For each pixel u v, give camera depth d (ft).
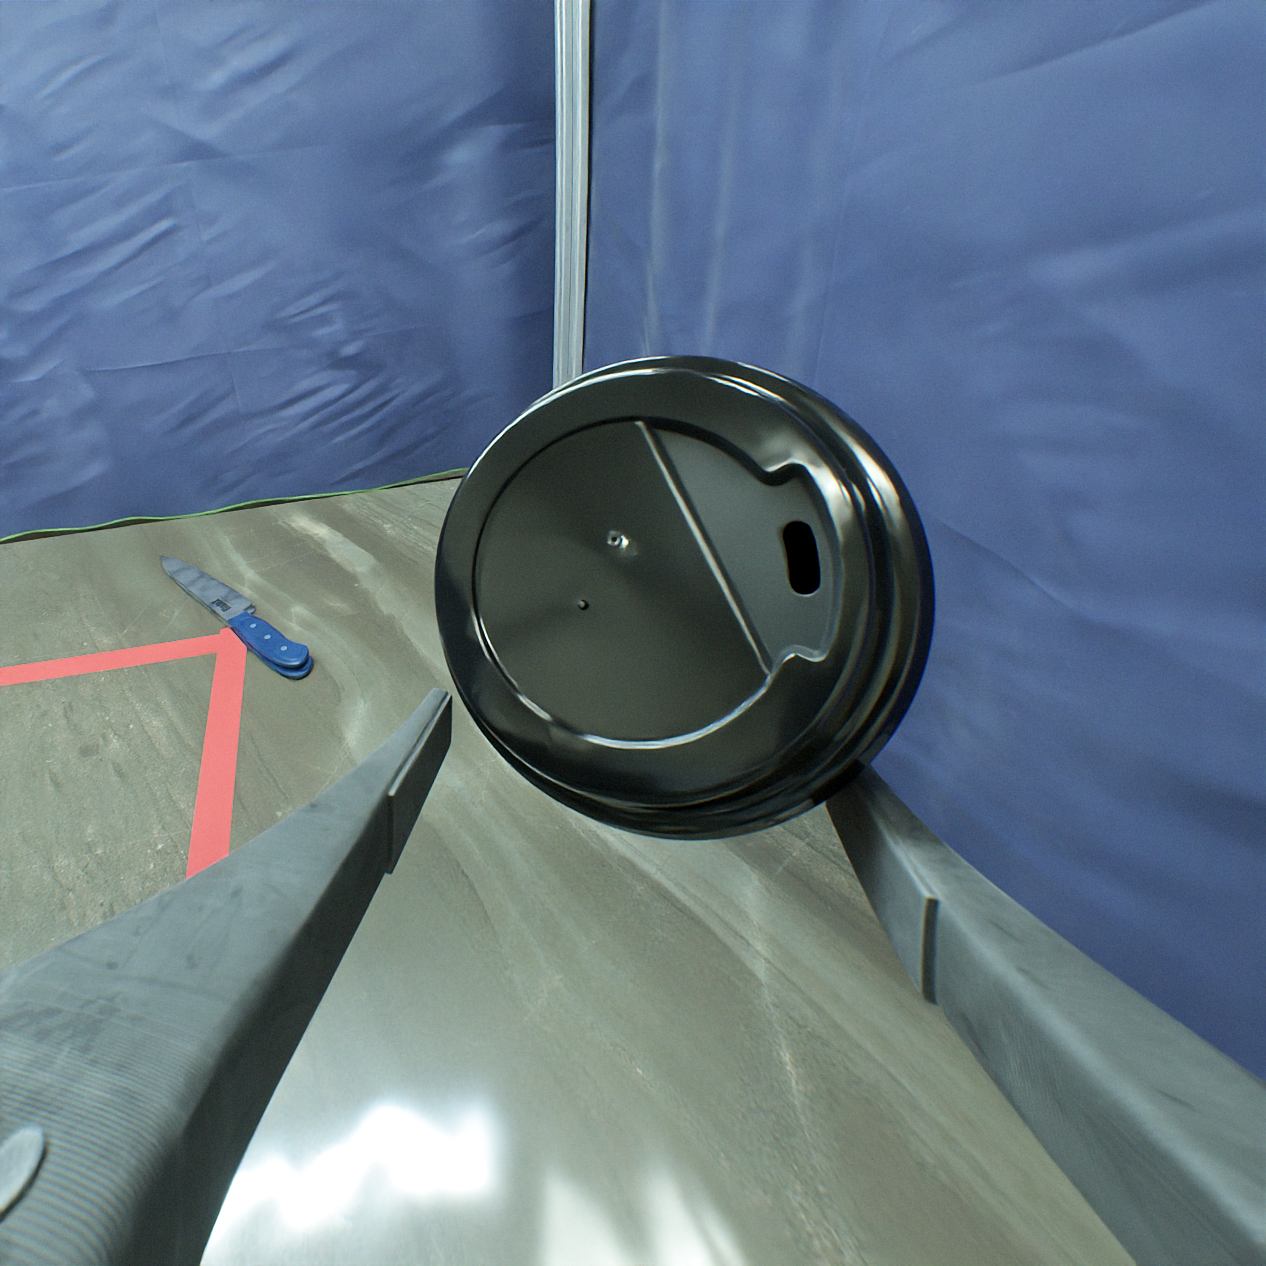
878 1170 1.166
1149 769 1.097
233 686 2.265
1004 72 1.173
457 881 1.616
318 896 0.299
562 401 0.449
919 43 1.274
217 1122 0.220
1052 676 1.181
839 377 1.575
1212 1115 0.248
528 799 1.787
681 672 0.388
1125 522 1.062
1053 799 1.222
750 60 1.698
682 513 0.401
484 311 3.071
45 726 2.196
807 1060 1.251
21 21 2.393
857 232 1.445
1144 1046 0.260
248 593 2.719
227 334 3.009
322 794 0.374
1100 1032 0.259
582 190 2.757
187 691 2.270
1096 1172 0.260
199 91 2.572
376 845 0.365
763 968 1.374
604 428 0.434
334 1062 1.312
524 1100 1.230
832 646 0.347
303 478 3.337
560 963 1.431
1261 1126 0.251
